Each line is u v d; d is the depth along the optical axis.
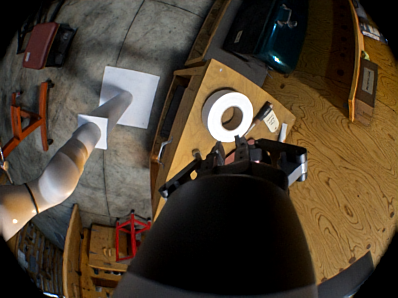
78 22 0.450
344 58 0.253
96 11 0.476
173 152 0.455
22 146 0.616
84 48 0.641
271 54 0.332
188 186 0.052
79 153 0.265
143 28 0.761
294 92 0.569
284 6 0.220
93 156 1.177
